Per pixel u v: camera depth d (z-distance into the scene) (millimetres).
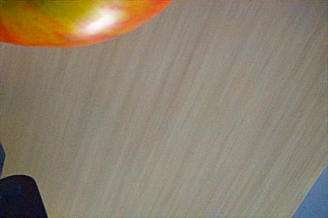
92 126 257
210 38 225
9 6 149
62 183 277
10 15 150
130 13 151
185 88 238
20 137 267
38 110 257
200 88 237
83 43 159
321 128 237
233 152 251
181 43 228
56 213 288
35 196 194
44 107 256
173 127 250
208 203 268
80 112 254
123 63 237
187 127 248
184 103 242
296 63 224
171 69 235
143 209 277
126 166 265
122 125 254
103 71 241
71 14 148
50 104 254
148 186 269
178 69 234
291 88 230
